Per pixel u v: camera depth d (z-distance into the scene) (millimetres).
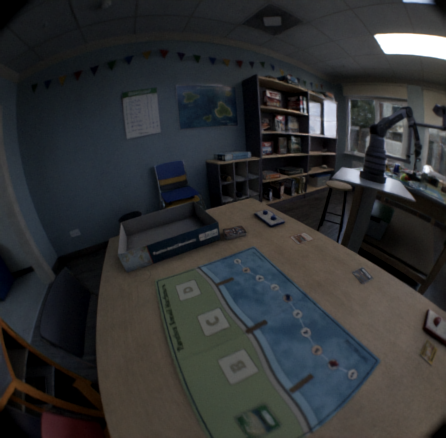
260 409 165
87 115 1232
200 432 125
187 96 1704
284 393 189
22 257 1184
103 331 306
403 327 215
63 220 1497
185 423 140
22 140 812
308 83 2411
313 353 254
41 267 1131
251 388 209
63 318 341
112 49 968
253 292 436
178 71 1506
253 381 223
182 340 314
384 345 204
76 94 1033
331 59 1660
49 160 1158
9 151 646
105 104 1291
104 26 589
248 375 236
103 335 295
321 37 1119
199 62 1551
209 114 1936
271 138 2532
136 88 1386
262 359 265
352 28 691
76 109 1121
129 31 856
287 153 2593
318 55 1651
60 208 1431
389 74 1314
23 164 932
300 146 2638
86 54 823
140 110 1525
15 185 820
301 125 2492
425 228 1281
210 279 492
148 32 1001
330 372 203
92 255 1781
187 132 1926
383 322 258
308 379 204
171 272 527
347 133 3027
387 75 1385
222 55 1613
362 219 964
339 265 481
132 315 368
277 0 606
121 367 229
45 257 1262
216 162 1922
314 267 494
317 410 138
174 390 205
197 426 137
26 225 981
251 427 132
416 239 1155
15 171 804
